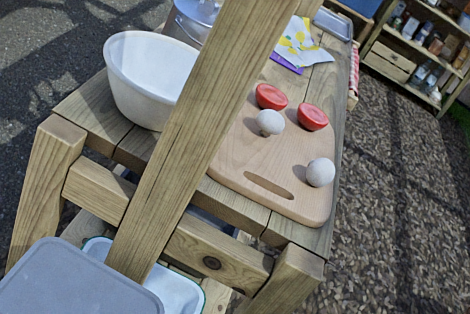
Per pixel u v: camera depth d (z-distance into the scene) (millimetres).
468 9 3769
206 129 598
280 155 834
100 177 700
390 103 3841
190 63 839
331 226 775
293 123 939
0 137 1796
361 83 3878
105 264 765
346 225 2324
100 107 753
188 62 840
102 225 1224
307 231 740
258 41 528
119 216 711
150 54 829
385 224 2477
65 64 2340
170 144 622
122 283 692
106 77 821
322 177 780
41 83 2150
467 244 2702
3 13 2457
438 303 2168
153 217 690
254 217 713
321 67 1282
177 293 1152
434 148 3559
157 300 690
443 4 3891
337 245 2179
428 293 2194
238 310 780
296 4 498
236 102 571
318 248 721
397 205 2676
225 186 738
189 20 861
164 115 711
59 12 2706
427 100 4041
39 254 666
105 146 709
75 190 708
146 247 723
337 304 1896
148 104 695
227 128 591
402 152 3236
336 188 865
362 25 4150
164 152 630
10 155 1753
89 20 2776
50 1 2764
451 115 4392
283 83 1100
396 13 3964
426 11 4034
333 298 1912
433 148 3552
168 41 830
